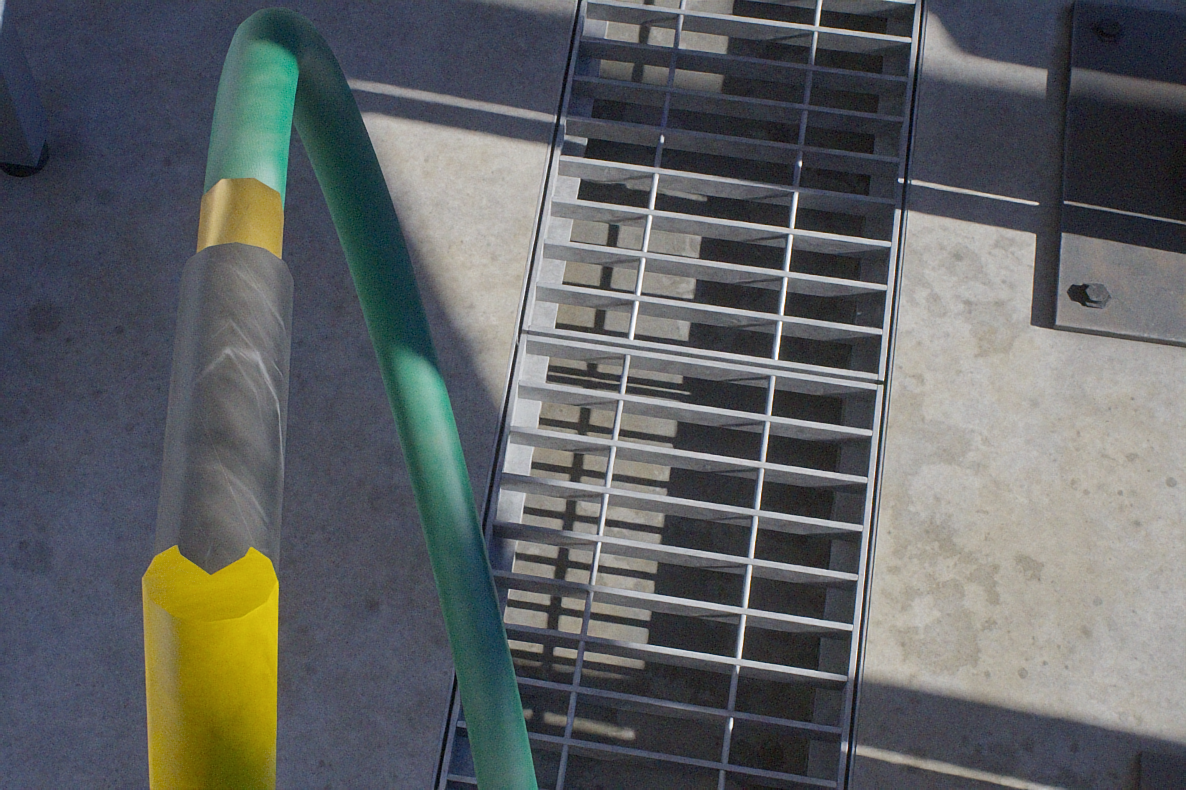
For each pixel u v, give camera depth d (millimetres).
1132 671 1550
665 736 1623
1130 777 1516
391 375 808
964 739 1532
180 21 1825
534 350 1698
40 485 1641
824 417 1736
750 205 1825
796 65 1787
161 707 507
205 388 535
